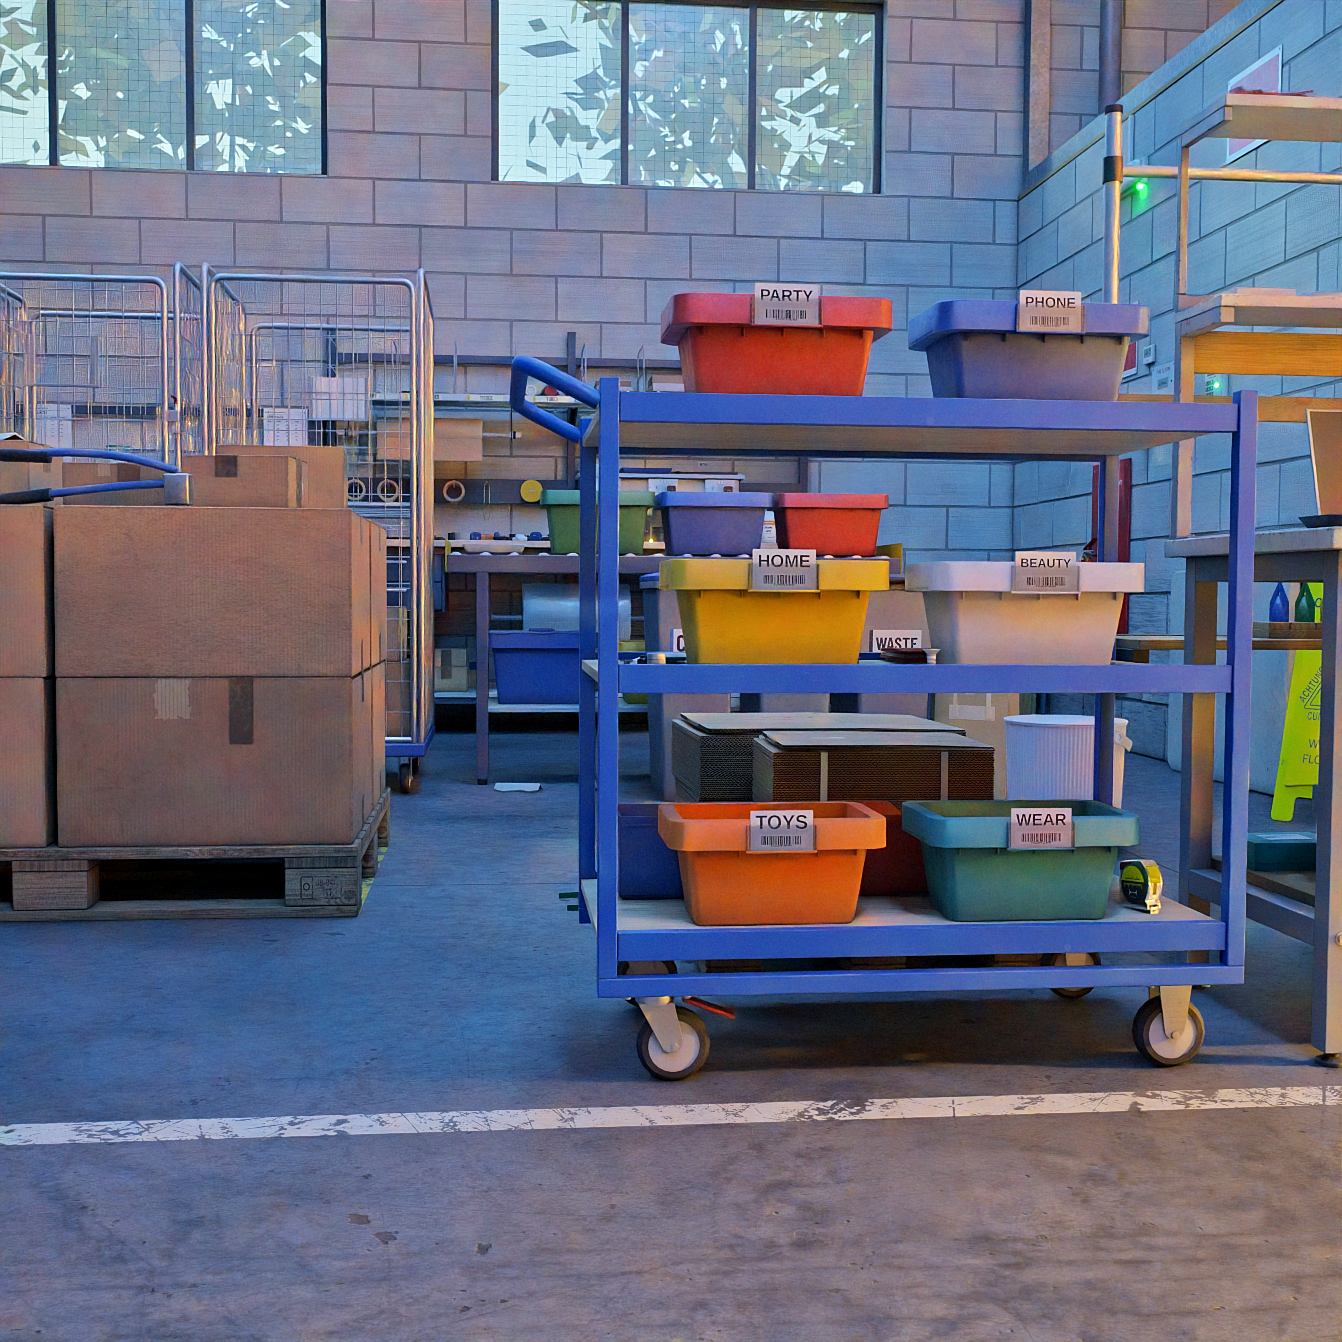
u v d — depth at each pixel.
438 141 7.899
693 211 8.052
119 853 3.170
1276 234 5.504
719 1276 1.529
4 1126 1.946
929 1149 1.885
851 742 2.798
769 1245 1.603
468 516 8.006
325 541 3.204
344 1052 2.270
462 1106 2.033
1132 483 6.751
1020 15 8.183
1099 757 2.627
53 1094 2.072
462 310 7.952
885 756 2.759
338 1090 2.096
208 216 7.797
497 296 7.967
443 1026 2.410
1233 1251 1.595
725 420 2.059
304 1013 2.481
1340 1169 1.826
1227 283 5.873
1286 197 5.442
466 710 8.054
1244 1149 1.891
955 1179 1.788
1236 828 2.158
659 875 2.369
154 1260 1.558
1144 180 6.581
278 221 7.838
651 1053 2.133
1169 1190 1.758
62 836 3.177
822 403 2.072
